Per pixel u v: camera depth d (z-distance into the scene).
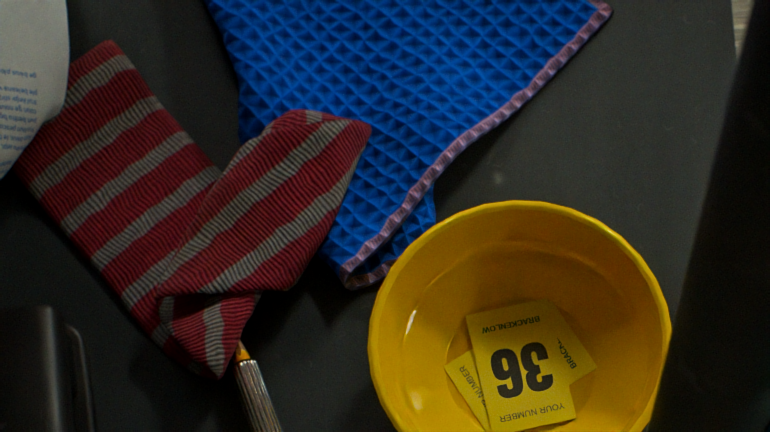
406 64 0.758
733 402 0.276
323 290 0.737
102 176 0.749
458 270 0.723
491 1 0.773
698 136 0.757
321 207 0.723
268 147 0.721
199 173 0.749
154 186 0.747
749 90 0.186
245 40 0.739
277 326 0.733
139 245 0.740
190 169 0.750
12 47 0.722
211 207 0.723
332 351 0.730
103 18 0.774
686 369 0.273
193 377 0.726
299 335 0.732
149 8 0.775
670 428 0.306
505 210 0.704
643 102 0.762
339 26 0.765
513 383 0.718
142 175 0.749
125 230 0.742
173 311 0.721
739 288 0.230
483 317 0.726
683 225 0.745
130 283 0.735
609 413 0.708
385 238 0.731
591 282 0.723
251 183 0.721
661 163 0.753
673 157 0.754
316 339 0.731
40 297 0.737
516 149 0.755
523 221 0.711
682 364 0.273
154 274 0.736
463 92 0.753
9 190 0.750
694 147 0.756
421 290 0.717
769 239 0.211
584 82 0.764
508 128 0.758
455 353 0.723
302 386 0.725
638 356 0.711
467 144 0.740
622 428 0.699
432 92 0.749
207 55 0.768
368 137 0.743
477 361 0.720
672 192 0.750
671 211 0.747
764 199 0.202
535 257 0.725
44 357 0.679
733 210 0.211
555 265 0.725
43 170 0.745
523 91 0.760
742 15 1.802
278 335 0.732
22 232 0.745
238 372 0.714
